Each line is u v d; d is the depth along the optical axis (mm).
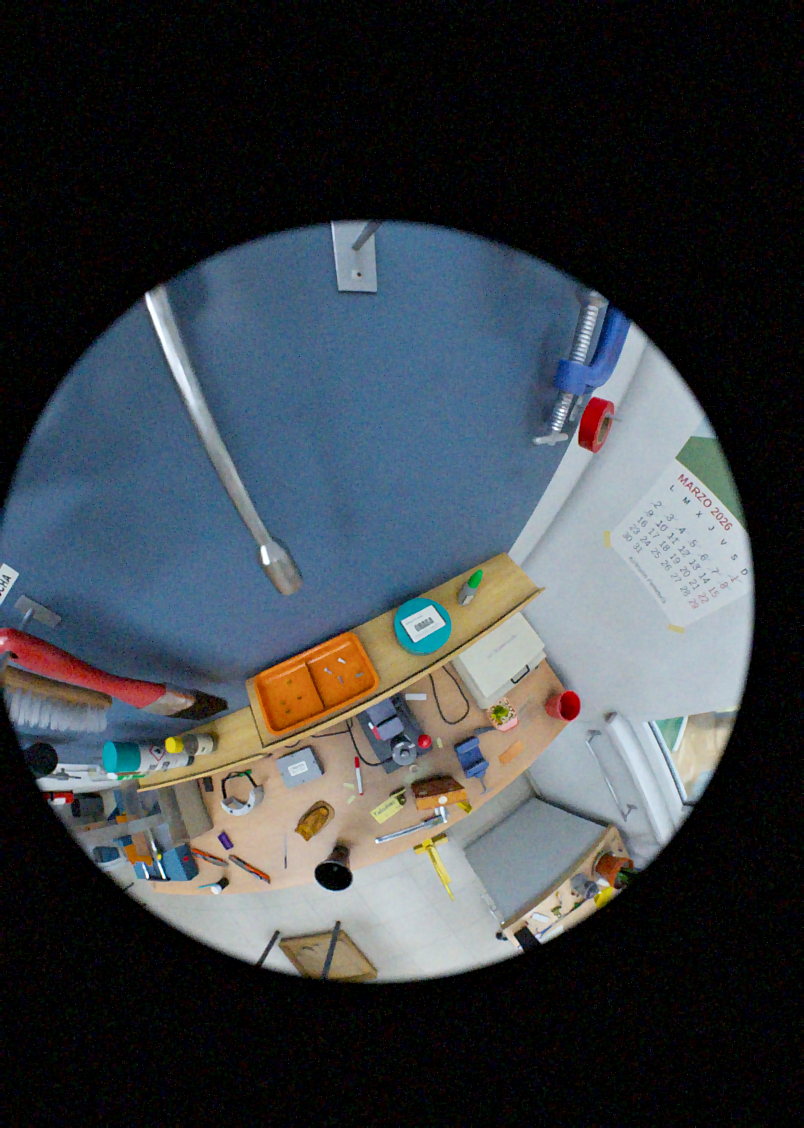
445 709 622
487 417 115
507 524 275
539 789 928
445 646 278
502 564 344
